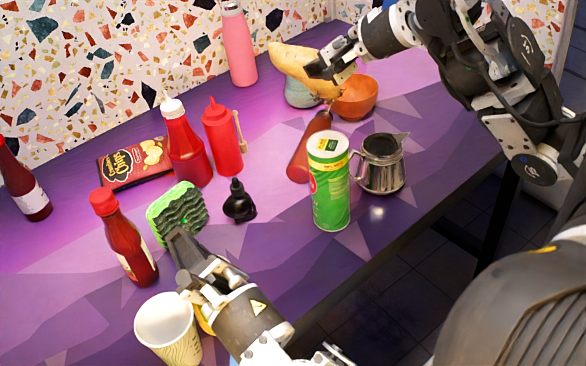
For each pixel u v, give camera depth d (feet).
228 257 2.565
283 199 2.844
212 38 3.897
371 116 3.353
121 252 2.254
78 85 3.361
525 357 0.570
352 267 2.405
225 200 2.908
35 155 3.406
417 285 5.071
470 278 5.040
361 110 3.195
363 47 1.697
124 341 2.263
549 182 1.670
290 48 2.025
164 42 3.633
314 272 2.413
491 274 0.673
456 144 3.002
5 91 3.040
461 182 2.747
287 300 2.312
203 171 2.947
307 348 4.706
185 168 2.871
